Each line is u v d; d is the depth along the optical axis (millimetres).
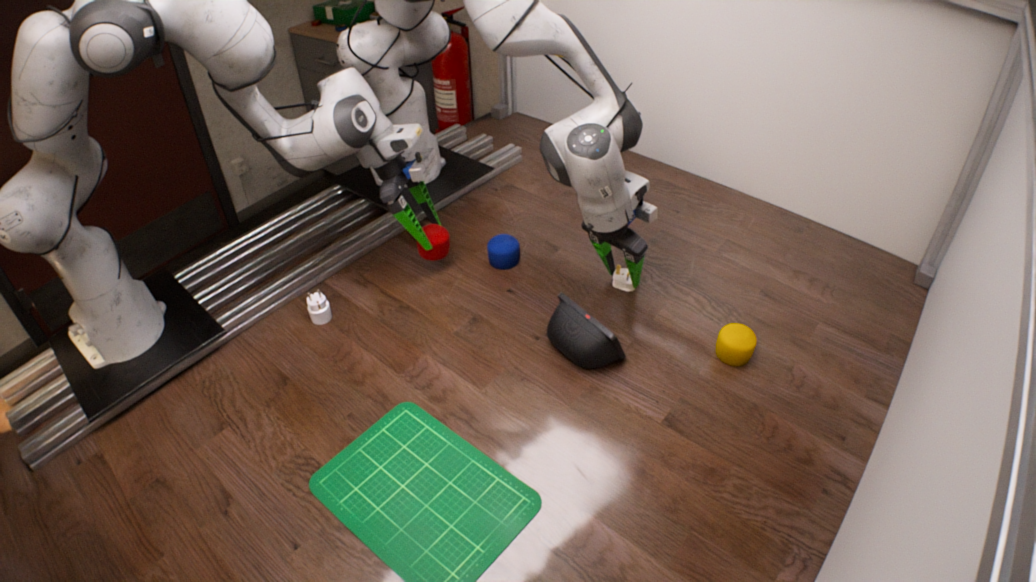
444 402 959
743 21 1202
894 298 1120
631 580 722
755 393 952
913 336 1035
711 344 1042
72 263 835
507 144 1647
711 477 835
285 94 2795
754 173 1384
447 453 881
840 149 1203
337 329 1095
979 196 907
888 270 1190
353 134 930
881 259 1220
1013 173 644
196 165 2552
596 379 989
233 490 830
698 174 1497
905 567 367
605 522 789
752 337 981
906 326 1056
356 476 850
